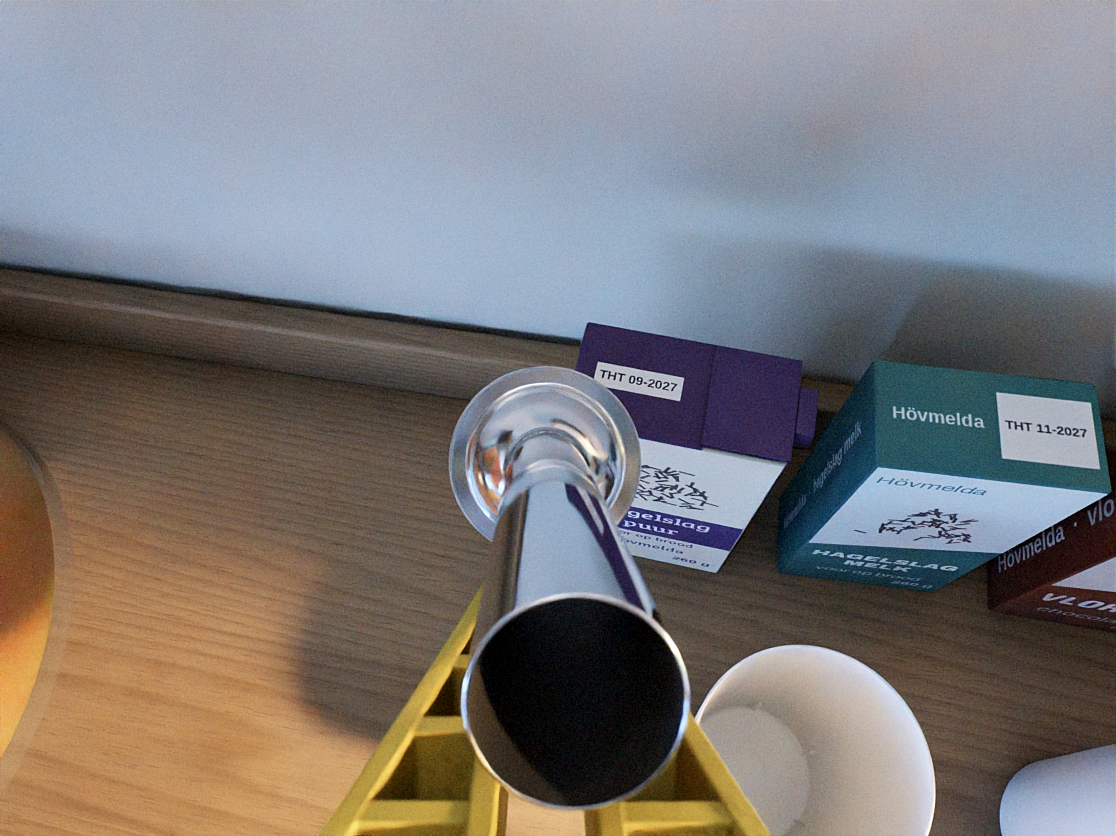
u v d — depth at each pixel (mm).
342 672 376
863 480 271
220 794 356
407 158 294
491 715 83
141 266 403
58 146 324
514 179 295
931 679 367
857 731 292
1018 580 353
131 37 263
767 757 351
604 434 219
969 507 279
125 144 315
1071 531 317
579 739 87
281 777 358
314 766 360
